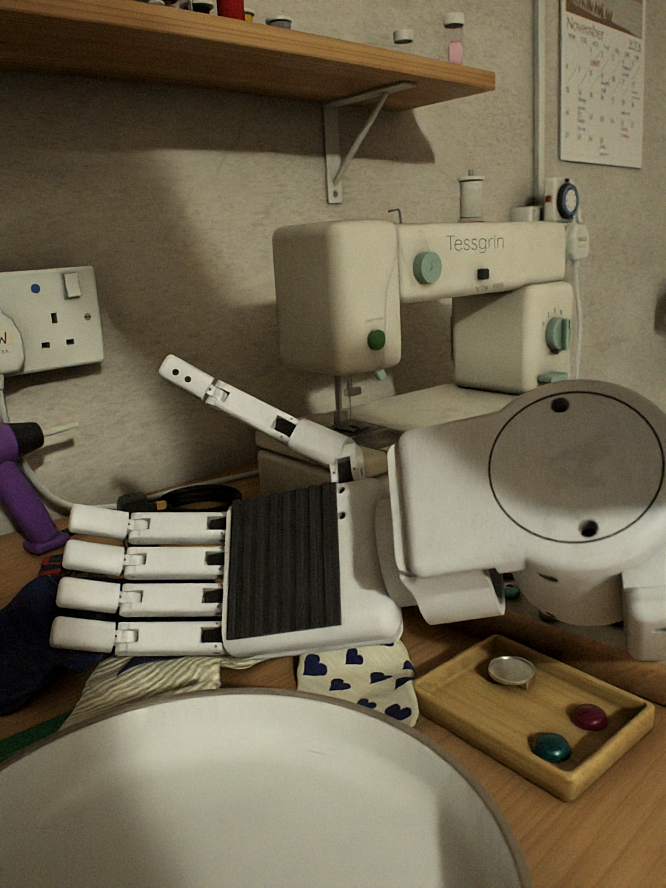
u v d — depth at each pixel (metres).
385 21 0.854
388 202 0.908
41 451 0.659
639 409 0.271
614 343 1.383
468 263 0.642
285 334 0.614
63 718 0.371
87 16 0.477
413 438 0.301
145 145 0.677
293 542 0.345
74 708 0.370
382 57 0.664
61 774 0.303
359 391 0.639
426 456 0.294
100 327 0.639
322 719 0.319
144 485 0.739
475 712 0.359
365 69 0.664
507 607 0.454
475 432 0.292
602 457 0.267
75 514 0.362
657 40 1.318
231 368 0.788
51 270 0.601
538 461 0.276
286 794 0.300
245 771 0.316
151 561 0.364
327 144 0.821
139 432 0.725
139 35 0.518
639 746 0.331
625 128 1.274
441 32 0.922
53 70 0.594
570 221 1.079
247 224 0.771
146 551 0.366
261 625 0.328
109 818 0.291
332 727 0.318
